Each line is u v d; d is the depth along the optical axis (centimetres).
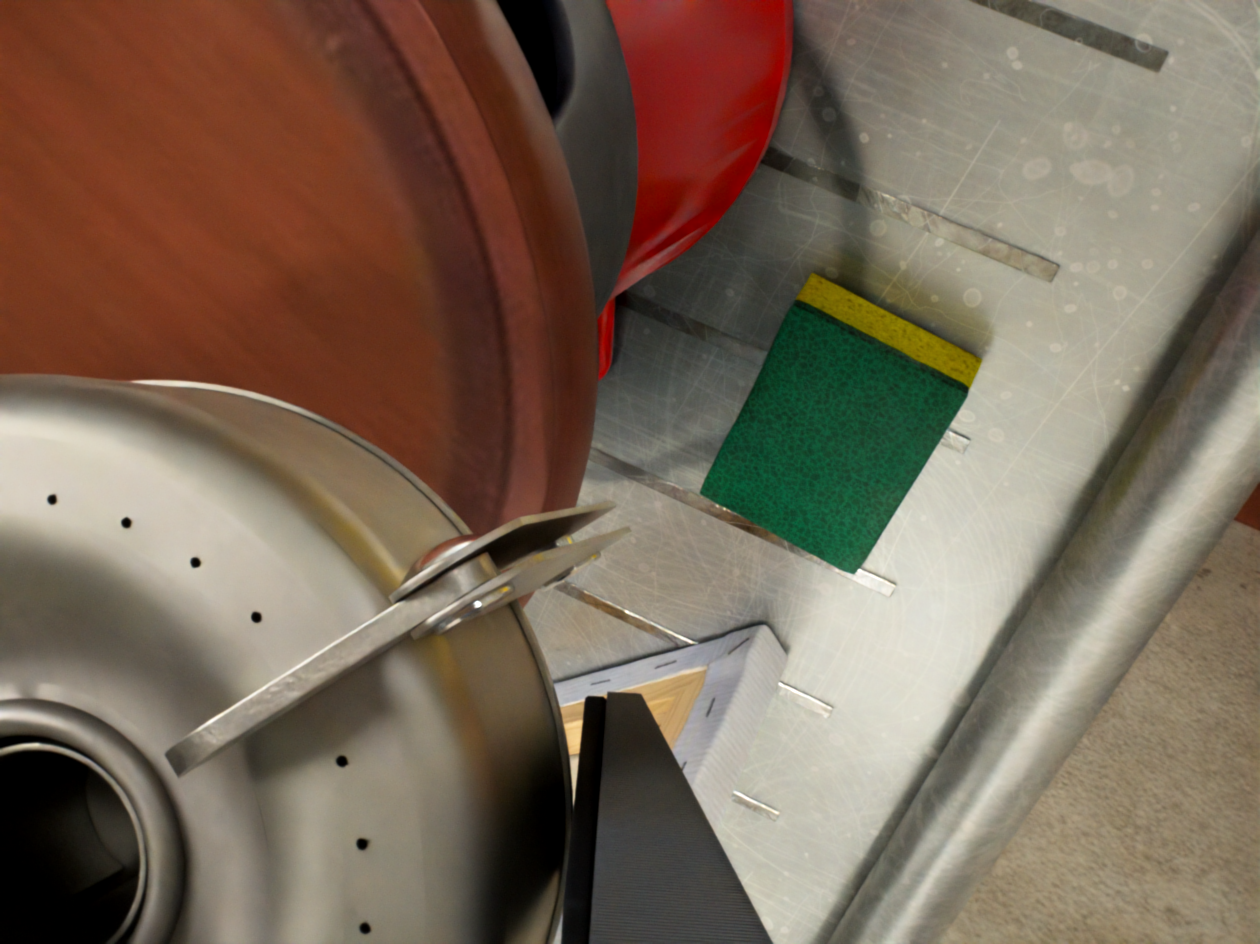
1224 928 85.0
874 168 40.2
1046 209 39.0
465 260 21.7
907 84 38.6
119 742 11.1
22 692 11.4
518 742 11.5
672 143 33.9
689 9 33.4
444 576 9.6
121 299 24.8
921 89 38.6
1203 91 35.9
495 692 11.3
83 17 21.9
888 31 38.1
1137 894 85.4
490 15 20.6
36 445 10.8
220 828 11.1
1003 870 84.2
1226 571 114.3
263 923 10.8
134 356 25.5
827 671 50.9
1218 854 89.6
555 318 21.9
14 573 10.9
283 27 20.6
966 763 46.8
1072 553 41.9
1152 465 38.7
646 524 50.4
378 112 20.8
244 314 23.9
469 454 23.7
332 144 21.4
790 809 55.4
